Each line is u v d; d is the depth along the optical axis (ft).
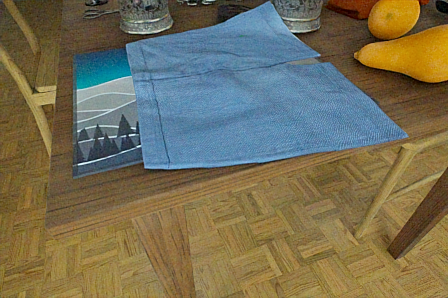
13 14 3.534
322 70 1.262
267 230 3.515
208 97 1.081
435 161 4.351
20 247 3.374
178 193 0.807
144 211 0.808
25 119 5.216
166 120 1.005
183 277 1.612
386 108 1.080
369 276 3.094
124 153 0.898
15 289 3.026
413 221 2.824
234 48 1.432
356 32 1.626
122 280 3.083
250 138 0.937
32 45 3.814
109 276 3.115
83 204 0.768
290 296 2.951
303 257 3.257
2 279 3.104
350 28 1.671
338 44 1.508
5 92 5.900
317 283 3.044
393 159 4.389
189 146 0.904
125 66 1.325
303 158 0.905
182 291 1.741
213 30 1.610
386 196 2.853
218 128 0.964
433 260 3.221
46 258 3.271
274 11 1.599
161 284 1.577
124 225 3.580
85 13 1.883
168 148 0.895
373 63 1.263
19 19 3.584
